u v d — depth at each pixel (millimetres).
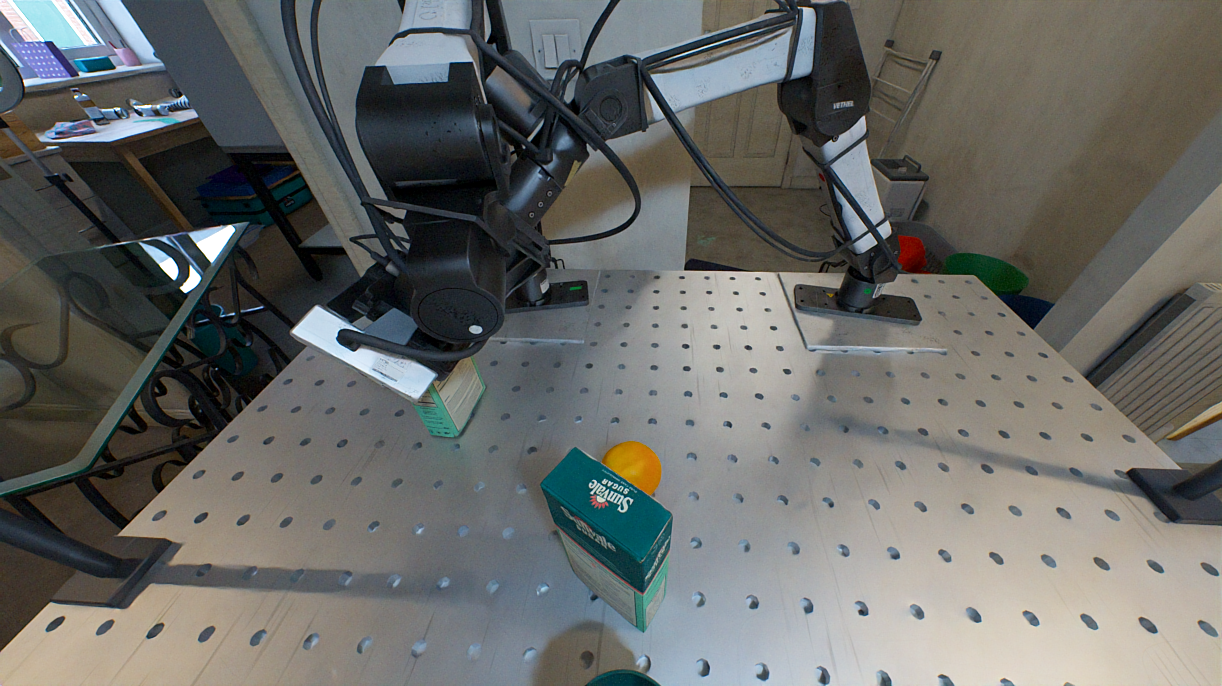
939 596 373
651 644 349
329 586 388
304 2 672
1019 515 432
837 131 439
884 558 398
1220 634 348
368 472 479
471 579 390
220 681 335
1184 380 1040
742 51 388
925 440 500
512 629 359
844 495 448
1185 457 1398
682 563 398
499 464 485
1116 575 384
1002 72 1755
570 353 630
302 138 802
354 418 541
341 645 352
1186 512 416
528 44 693
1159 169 1192
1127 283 935
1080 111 1423
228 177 2772
